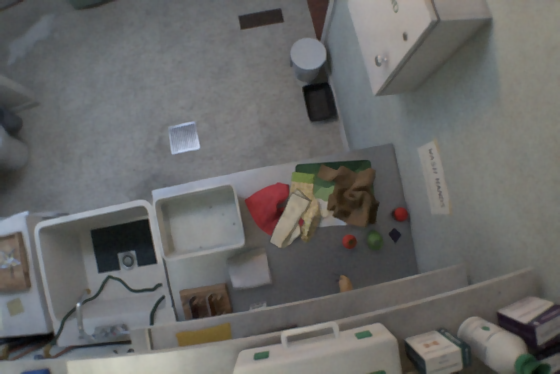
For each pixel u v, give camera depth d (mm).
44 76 2294
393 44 790
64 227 1496
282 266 1337
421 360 493
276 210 1295
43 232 1380
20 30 2315
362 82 1572
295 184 1340
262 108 2276
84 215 1347
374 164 1354
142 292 1640
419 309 579
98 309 1477
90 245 1650
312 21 2301
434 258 1158
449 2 584
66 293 1450
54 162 2264
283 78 2285
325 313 875
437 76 879
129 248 1643
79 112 2279
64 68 2296
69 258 1534
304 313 875
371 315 579
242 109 2276
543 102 515
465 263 934
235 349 576
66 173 2260
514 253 689
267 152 2263
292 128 2270
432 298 585
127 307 1442
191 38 2300
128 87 2286
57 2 2324
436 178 1032
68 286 1478
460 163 868
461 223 923
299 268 1337
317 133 2268
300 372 494
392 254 1338
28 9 2324
